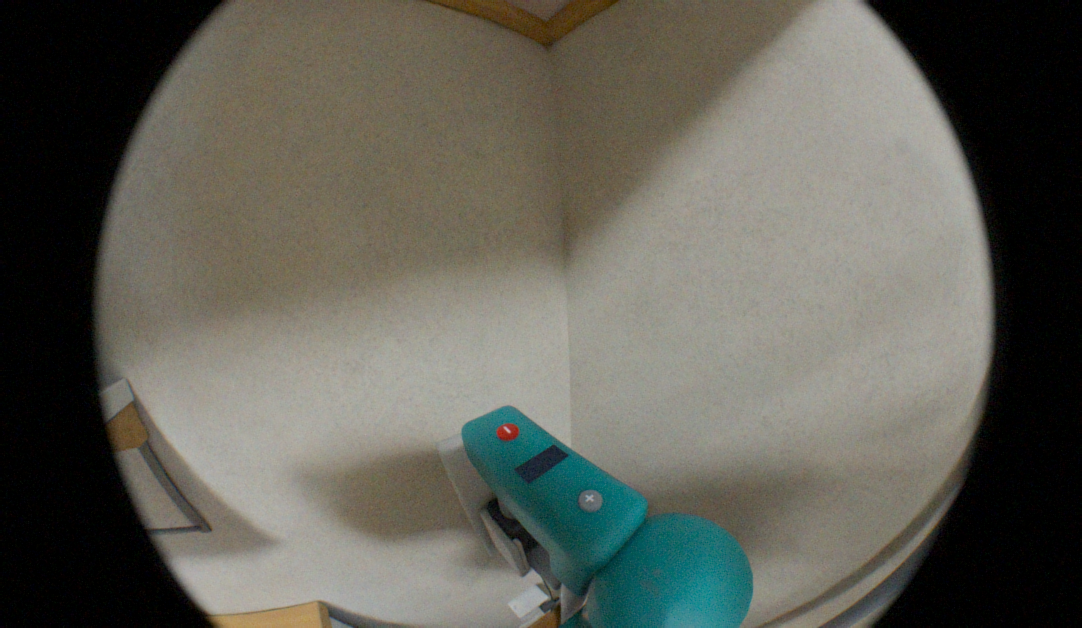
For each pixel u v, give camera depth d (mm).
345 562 139
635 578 71
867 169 51
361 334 161
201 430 60
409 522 198
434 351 205
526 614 335
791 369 126
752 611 111
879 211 53
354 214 142
